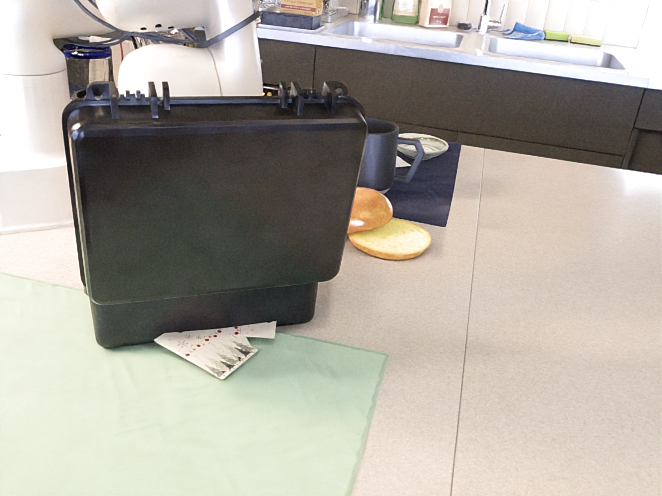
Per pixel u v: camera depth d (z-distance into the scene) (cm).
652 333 65.4
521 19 249.4
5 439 45.8
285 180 46.6
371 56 210.8
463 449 48.8
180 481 43.8
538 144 210.4
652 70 203.6
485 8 242.4
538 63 197.6
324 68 216.3
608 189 102.3
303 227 50.0
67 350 55.4
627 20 241.2
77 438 46.5
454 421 51.5
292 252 51.3
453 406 53.1
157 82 52.0
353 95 218.0
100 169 41.4
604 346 62.6
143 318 55.1
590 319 66.9
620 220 91.3
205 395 51.7
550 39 242.4
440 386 55.2
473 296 69.2
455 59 203.0
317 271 53.5
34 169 71.6
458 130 214.7
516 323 65.1
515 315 66.4
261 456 46.4
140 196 43.6
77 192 42.2
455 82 208.1
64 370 53.0
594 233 86.5
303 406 51.5
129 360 54.8
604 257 80.2
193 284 50.1
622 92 197.3
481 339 62.1
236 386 53.0
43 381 51.6
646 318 68.0
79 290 63.9
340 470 45.9
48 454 44.9
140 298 49.3
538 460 48.4
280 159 45.3
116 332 54.9
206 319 57.3
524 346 61.6
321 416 50.6
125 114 40.8
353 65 213.5
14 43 67.0
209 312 57.1
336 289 68.2
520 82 203.2
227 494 43.2
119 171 41.9
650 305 70.5
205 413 49.9
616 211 94.2
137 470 44.3
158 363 54.8
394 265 74.0
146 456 45.5
